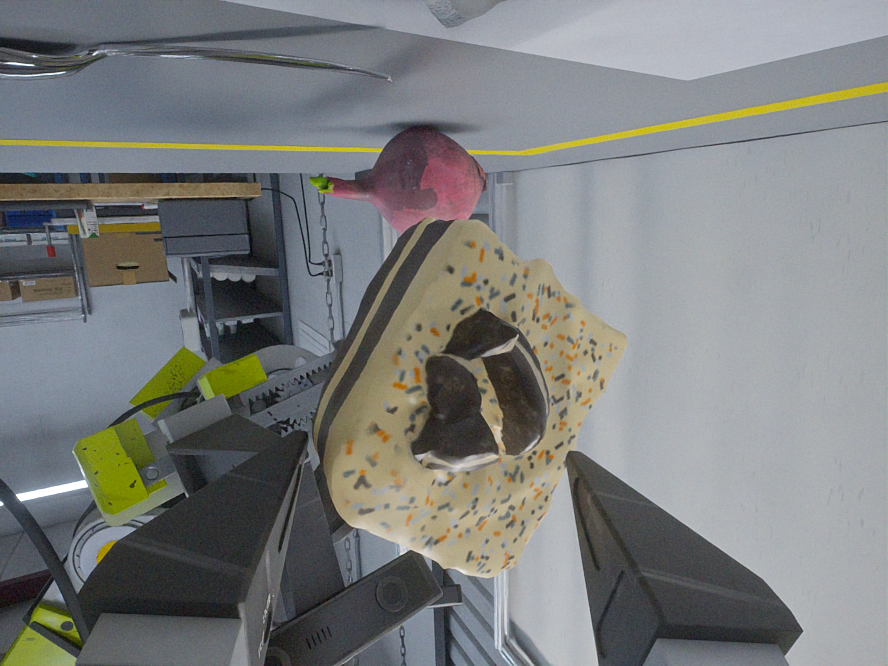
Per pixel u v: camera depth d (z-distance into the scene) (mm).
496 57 193
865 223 420
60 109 259
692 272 562
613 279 667
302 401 242
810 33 177
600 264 677
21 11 138
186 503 112
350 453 116
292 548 275
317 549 283
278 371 260
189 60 185
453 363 119
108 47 164
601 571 123
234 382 231
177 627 89
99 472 193
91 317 4925
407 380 120
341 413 121
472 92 250
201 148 418
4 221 4358
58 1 132
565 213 734
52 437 4947
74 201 1424
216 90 230
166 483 211
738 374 534
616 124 365
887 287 412
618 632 112
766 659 97
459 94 253
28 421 4844
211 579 93
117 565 94
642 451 659
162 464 207
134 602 89
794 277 474
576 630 823
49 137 343
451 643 1524
